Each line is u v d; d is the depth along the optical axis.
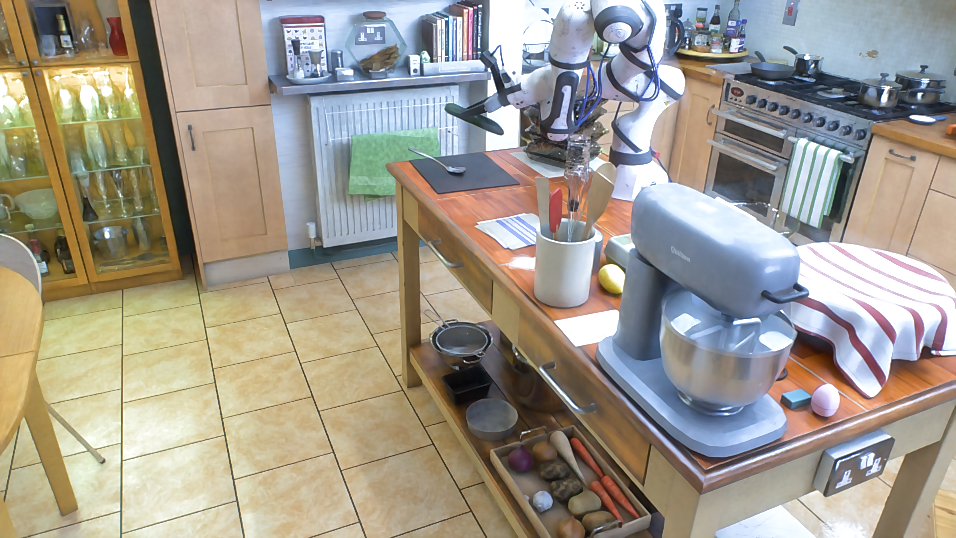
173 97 2.896
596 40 4.136
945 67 3.169
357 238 3.497
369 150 3.194
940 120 2.955
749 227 1.044
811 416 1.194
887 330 1.234
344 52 3.198
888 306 1.251
